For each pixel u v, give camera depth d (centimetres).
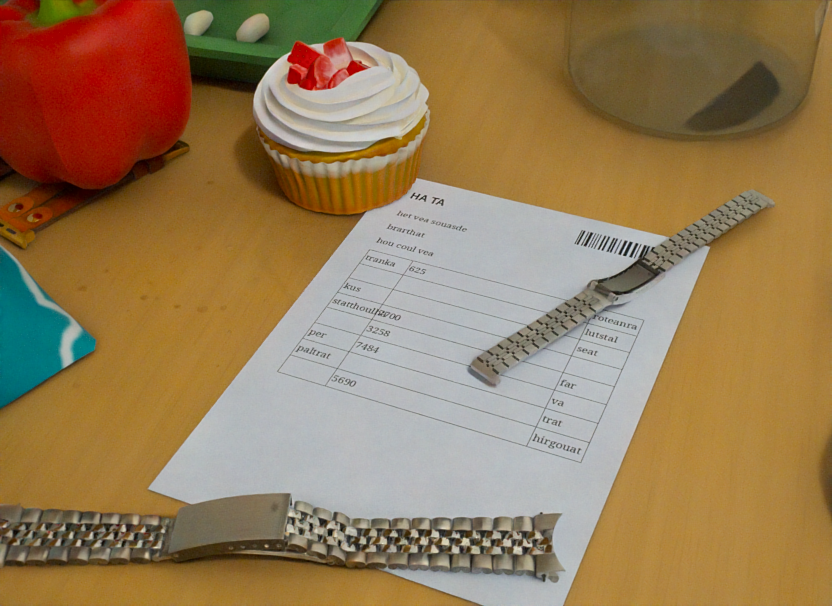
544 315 41.0
